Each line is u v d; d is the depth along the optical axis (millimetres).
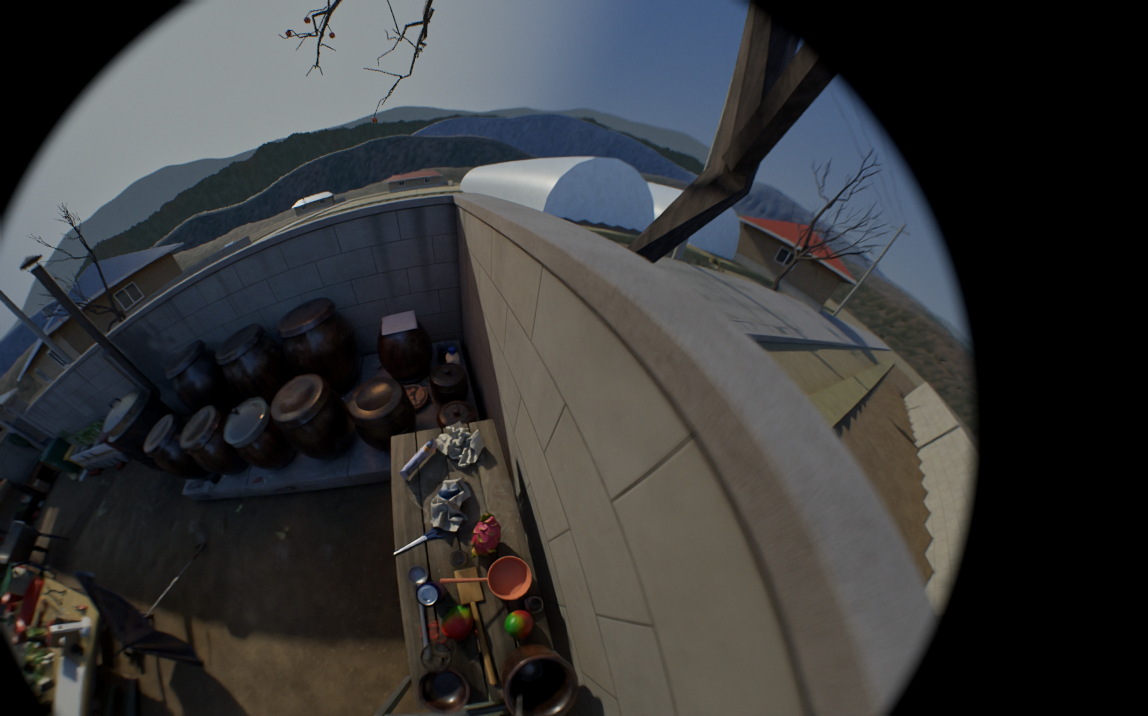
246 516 1221
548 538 635
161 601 766
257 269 1099
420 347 1432
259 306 1298
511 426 887
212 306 1144
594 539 380
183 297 992
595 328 299
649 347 199
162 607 743
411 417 1177
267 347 1262
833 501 66
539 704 317
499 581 572
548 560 652
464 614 483
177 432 965
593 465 368
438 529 660
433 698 382
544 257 360
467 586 563
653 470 232
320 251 1164
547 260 354
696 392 154
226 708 510
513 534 649
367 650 848
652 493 235
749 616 97
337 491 1352
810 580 56
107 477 1284
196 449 894
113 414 857
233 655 705
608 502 332
